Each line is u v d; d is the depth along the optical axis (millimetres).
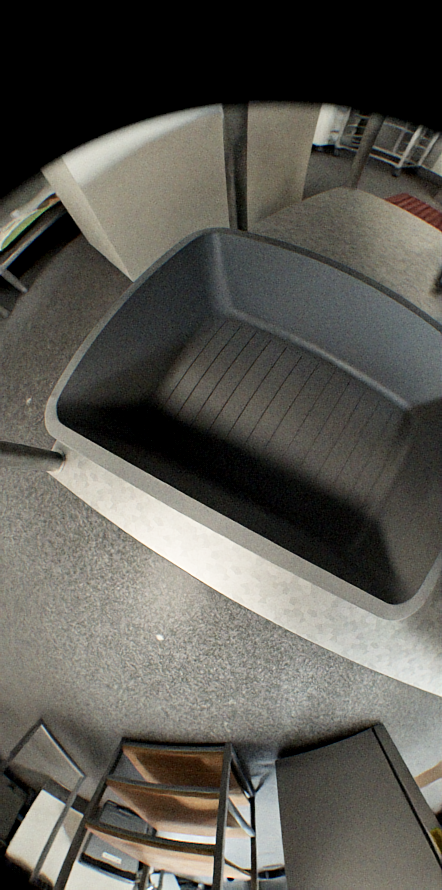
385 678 757
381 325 281
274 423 410
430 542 288
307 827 433
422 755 851
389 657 480
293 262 230
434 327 235
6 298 445
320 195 321
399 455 428
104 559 654
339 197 324
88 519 638
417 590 272
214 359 389
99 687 701
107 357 249
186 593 680
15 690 685
